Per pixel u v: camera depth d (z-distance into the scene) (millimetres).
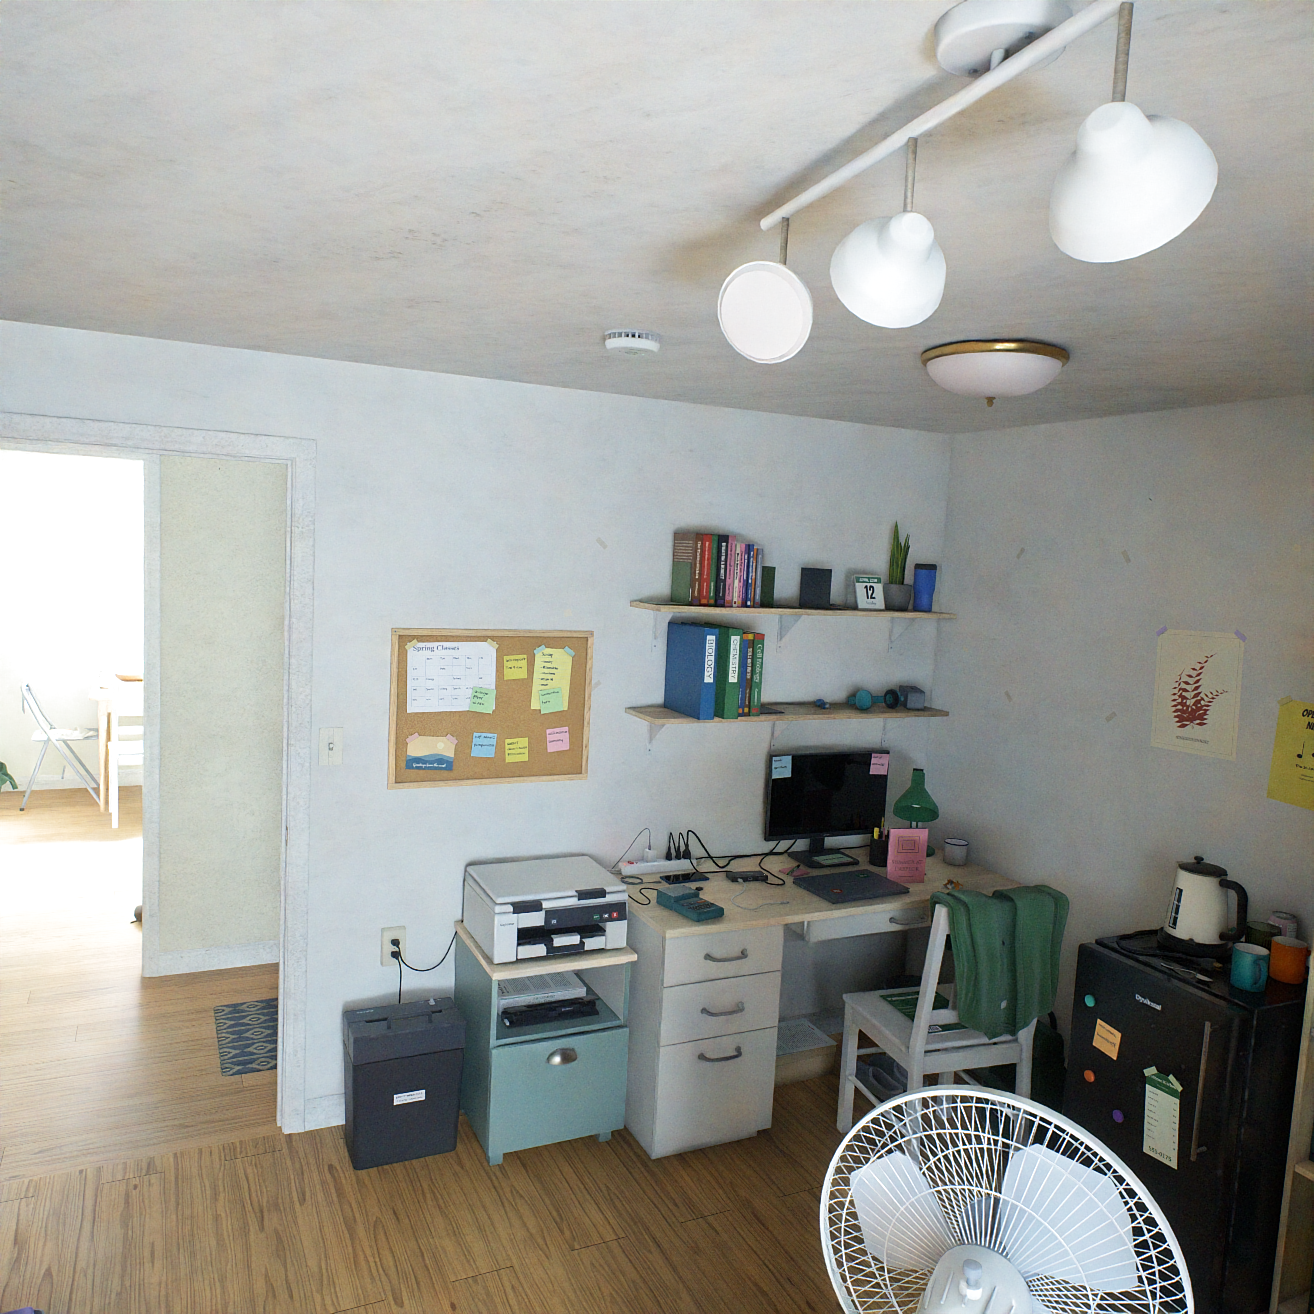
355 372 3050
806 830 3743
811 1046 3688
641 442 3460
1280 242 1550
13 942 4544
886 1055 3905
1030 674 3646
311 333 2637
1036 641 3621
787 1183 3080
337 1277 2595
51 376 2729
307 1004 3197
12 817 6442
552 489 3347
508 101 1193
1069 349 2369
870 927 3362
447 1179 3016
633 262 1835
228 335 2721
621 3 966
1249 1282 2547
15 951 4451
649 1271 2674
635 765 3585
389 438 3113
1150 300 1913
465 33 1039
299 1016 3176
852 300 1146
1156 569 3188
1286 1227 2523
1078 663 3456
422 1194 2941
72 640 7133
